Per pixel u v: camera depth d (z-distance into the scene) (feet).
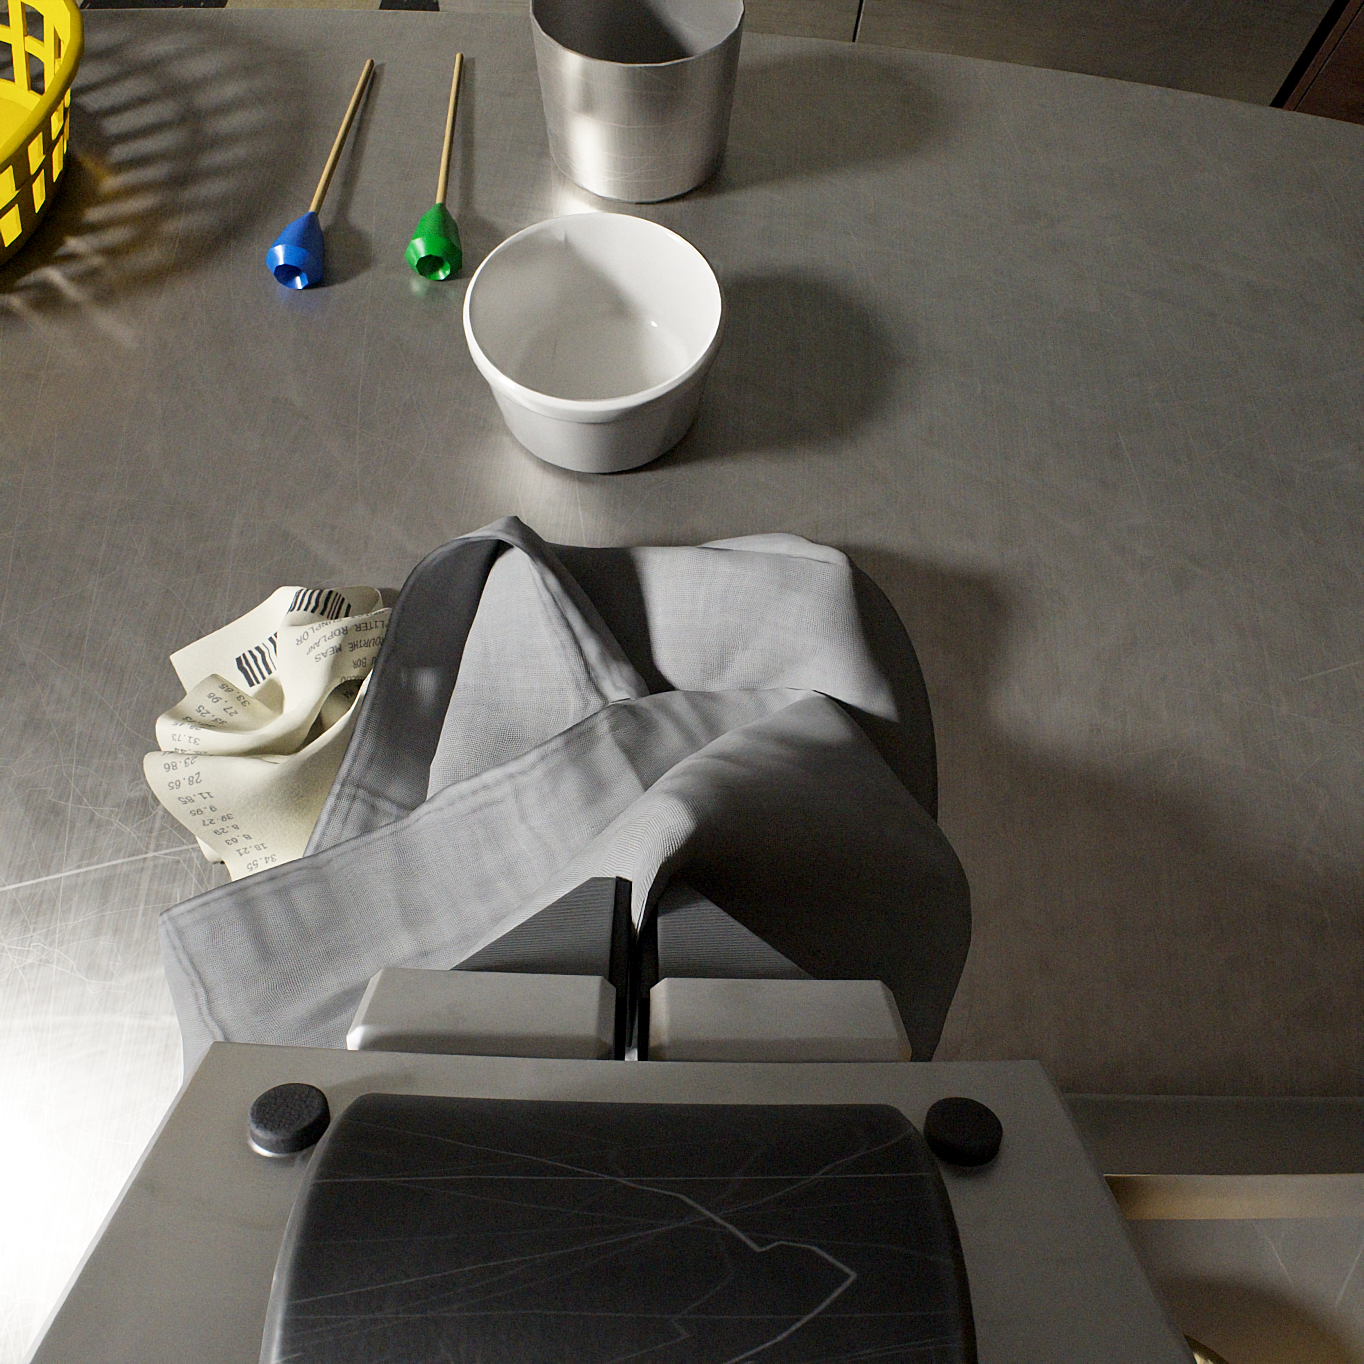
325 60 1.002
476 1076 0.251
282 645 0.682
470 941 0.636
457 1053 0.285
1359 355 0.920
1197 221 0.974
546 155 0.956
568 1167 0.174
